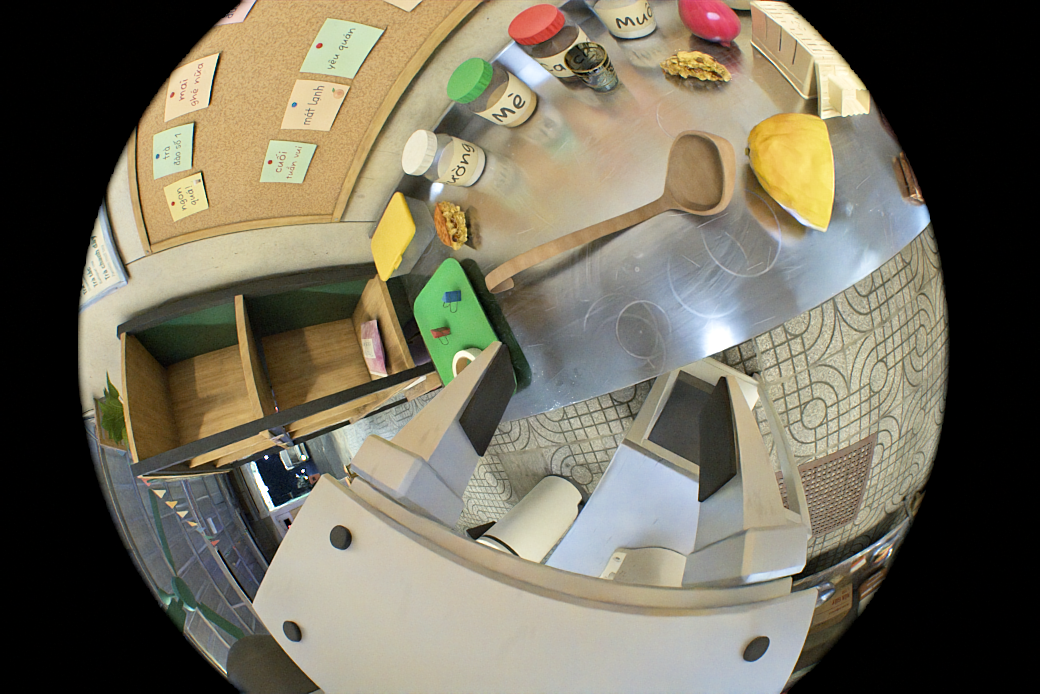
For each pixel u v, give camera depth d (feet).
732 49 0.296
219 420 1.343
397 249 1.407
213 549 2.702
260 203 0.855
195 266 0.786
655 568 0.935
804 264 0.474
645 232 0.812
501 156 1.084
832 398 1.651
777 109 0.327
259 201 0.839
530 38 0.505
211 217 0.648
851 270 0.335
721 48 0.326
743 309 0.657
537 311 1.168
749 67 0.301
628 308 0.918
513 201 1.110
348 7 0.234
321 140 0.795
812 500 1.749
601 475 4.171
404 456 0.190
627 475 1.102
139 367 0.492
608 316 0.974
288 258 1.420
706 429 0.230
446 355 1.632
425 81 0.803
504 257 1.212
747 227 0.583
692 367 2.572
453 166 1.030
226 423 1.392
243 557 5.462
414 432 0.223
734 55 0.310
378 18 0.355
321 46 0.344
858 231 0.268
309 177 0.948
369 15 0.321
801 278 0.493
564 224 0.994
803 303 0.504
